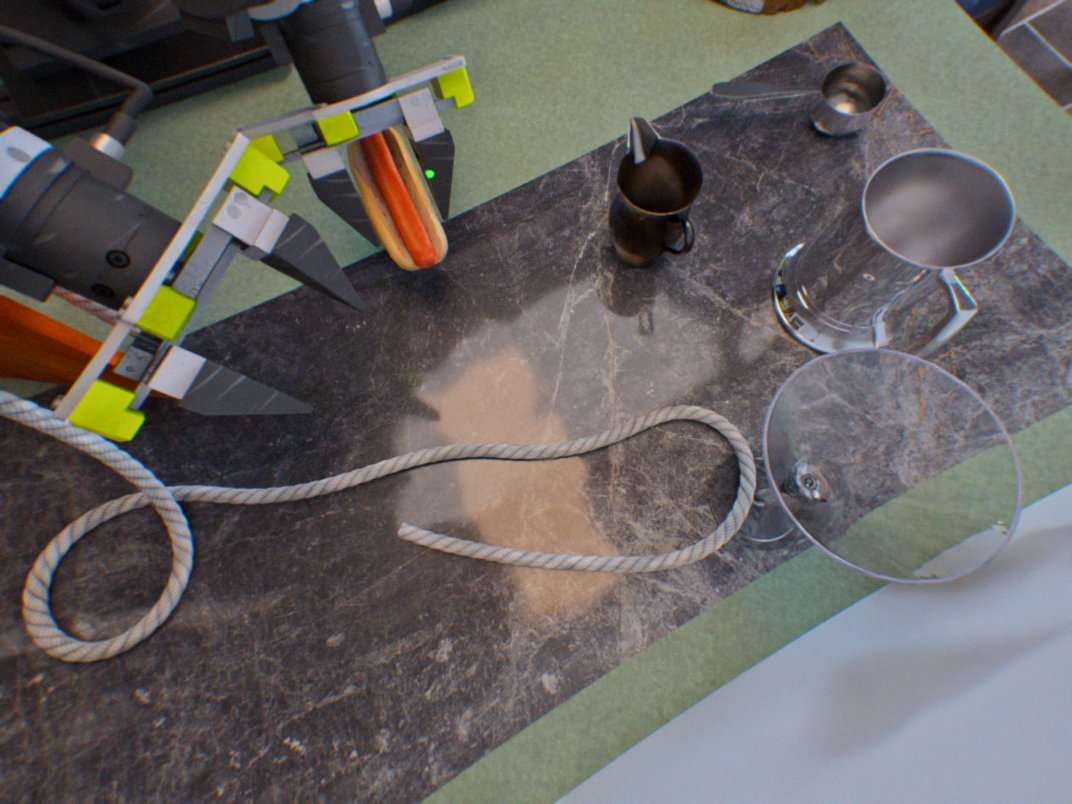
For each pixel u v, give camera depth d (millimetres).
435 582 444
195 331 503
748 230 537
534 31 604
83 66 302
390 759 411
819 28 604
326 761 411
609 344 503
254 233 318
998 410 488
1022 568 364
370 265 524
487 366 496
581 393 490
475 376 493
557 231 536
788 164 558
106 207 280
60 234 271
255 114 570
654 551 452
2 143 263
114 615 438
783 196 548
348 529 455
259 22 554
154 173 549
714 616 439
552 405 486
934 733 255
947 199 437
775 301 511
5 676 428
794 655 407
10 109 527
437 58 593
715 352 502
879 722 281
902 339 506
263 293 516
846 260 426
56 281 284
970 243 426
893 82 585
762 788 280
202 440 475
